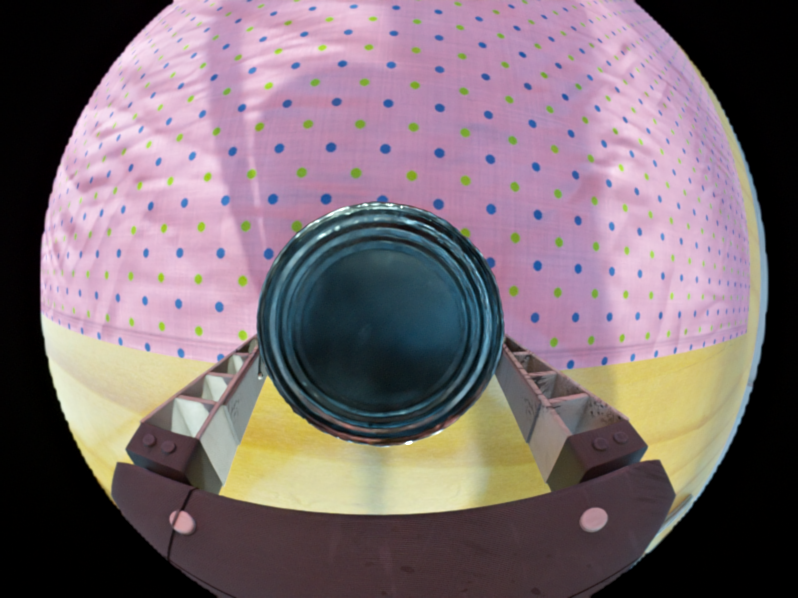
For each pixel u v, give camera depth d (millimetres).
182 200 133
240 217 136
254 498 140
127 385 131
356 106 140
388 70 141
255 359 105
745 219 178
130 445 51
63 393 120
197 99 131
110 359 130
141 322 132
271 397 140
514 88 147
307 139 138
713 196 166
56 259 119
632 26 158
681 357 164
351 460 145
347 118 140
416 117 143
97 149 122
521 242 149
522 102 147
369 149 141
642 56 158
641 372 160
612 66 154
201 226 134
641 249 156
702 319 166
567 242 151
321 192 140
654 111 158
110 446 128
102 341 129
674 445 169
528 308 150
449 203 145
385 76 141
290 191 138
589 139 152
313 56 137
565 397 84
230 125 134
